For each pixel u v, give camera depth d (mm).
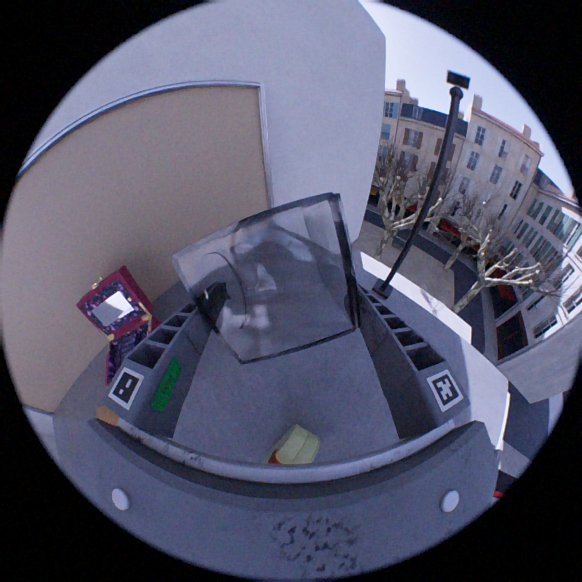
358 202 1450
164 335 57
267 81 254
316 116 500
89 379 183
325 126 578
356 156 943
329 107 491
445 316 1185
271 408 254
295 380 293
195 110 195
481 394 165
